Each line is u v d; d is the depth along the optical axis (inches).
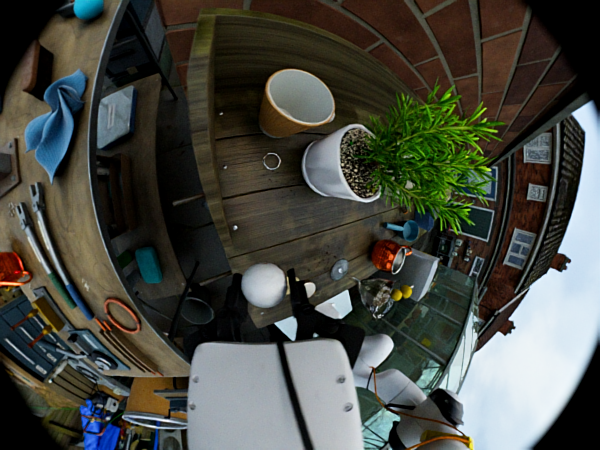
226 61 4.13
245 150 9.36
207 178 5.64
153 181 20.82
